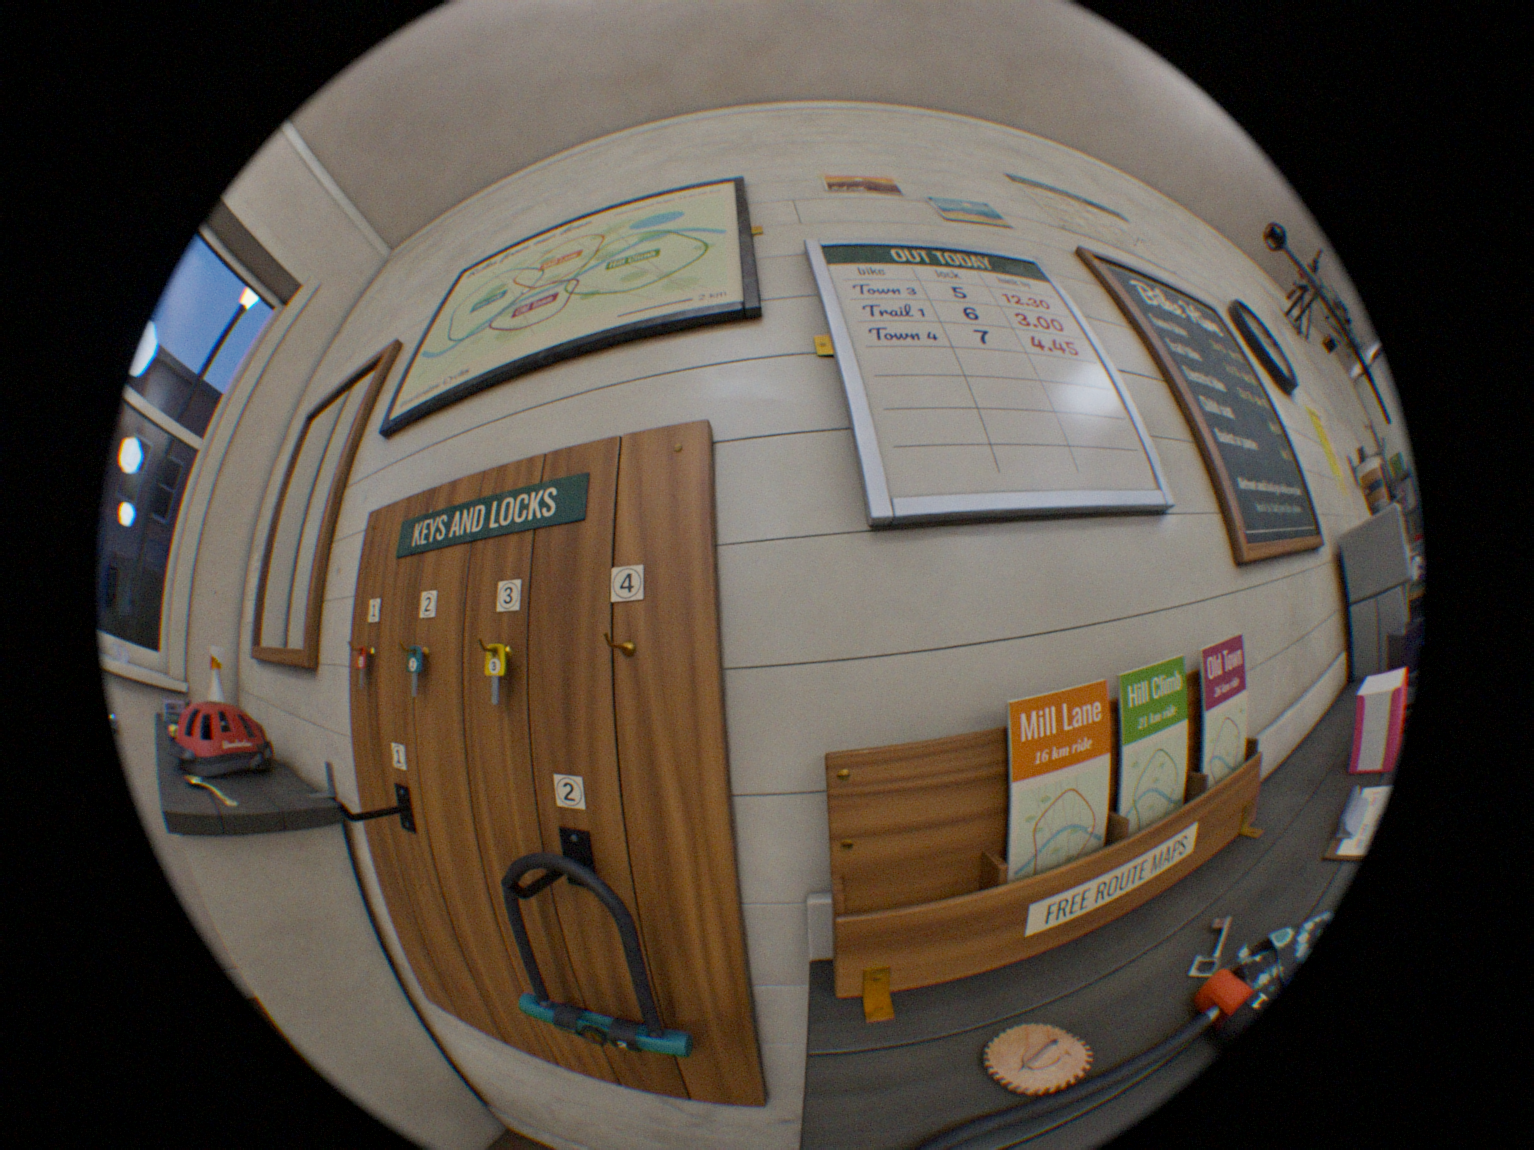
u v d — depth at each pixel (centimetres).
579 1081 20.4
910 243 41.1
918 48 36.9
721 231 45.9
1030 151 58.3
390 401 50.3
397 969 25.5
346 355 64.9
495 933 26.3
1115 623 29.4
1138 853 17.7
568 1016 19.4
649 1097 19.7
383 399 51.2
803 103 69.3
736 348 40.7
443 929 26.4
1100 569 30.7
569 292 46.2
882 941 19.7
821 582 33.6
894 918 20.1
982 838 24.6
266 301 38.0
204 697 29.3
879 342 37.3
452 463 42.7
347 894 25.3
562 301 45.8
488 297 50.6
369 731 33.3
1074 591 30.7
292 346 56.3
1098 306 38.4
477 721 32.1
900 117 65.7
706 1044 21.7
